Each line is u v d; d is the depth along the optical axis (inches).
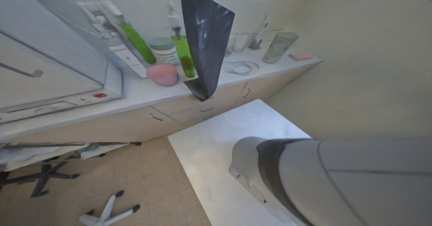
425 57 11.58
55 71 7.33
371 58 14.65
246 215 6.35
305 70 21.73
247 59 19.06
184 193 30.17
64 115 11.53
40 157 19.91
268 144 4.74
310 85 23.21
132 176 32.50
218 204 6.64
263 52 20.72
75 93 9.60
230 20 8.67
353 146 2.16
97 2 10.87
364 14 13.55
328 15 16.22
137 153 36.53
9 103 8.41
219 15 7.86
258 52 20.70
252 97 28.08
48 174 29.44
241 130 9.70
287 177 2.96
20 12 6.64
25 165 19.41
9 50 5.64
